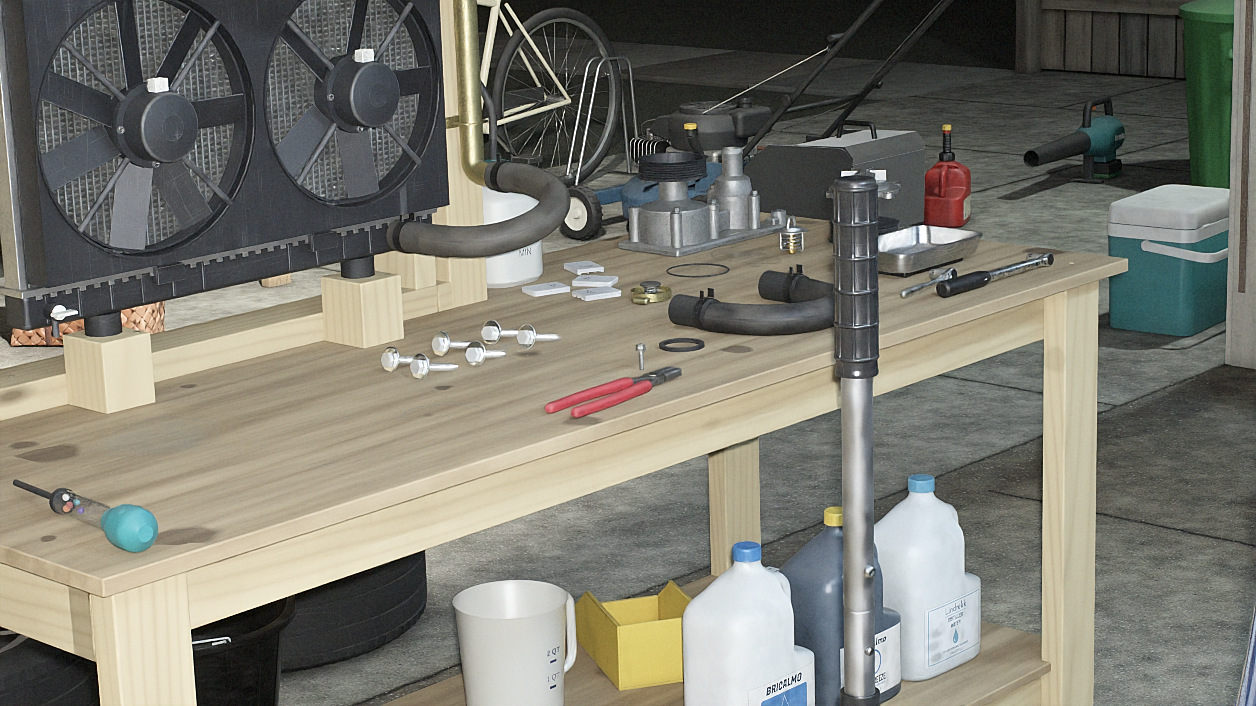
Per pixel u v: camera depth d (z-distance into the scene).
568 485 2.844
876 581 3.458
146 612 2.368
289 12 2.974
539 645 3.370
